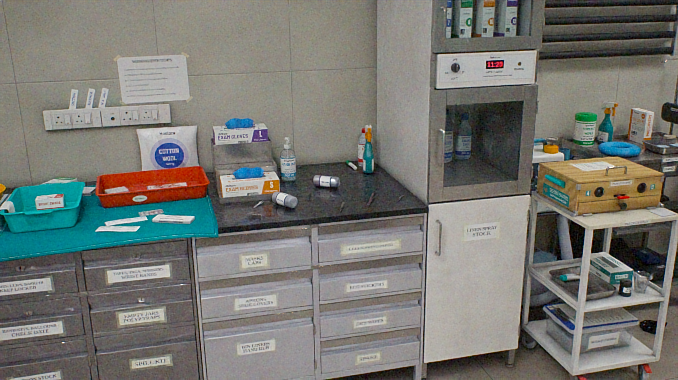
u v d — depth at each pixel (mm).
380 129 3103
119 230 2346
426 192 2590
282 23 2980
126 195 2589
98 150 2939
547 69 3387
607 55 3375
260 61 3005
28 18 2714
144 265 2364
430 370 2952
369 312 2670
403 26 2675
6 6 2681
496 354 3073
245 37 2957
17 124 2823
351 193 2744
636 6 3411
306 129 3155
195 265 2412
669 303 3540
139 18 2822
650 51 3429
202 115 3010
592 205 2620
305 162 3203
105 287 2351
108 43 2820
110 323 2396
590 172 2697
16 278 2262
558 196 2723
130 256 2372
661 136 3607
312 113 3139
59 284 2306
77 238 2279
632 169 2733
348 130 3210
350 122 3201
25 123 2829
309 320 2635
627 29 3437
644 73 3542
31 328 2326
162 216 2444
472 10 2605
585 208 2616
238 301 2499
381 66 3005
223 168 2812
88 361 2414
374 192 2706
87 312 2361
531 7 2463
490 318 2821
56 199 2556
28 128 2838
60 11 2737
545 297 3199
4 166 2859
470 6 2497
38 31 2738
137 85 2899
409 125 2708
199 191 2682
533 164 3085
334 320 2630
